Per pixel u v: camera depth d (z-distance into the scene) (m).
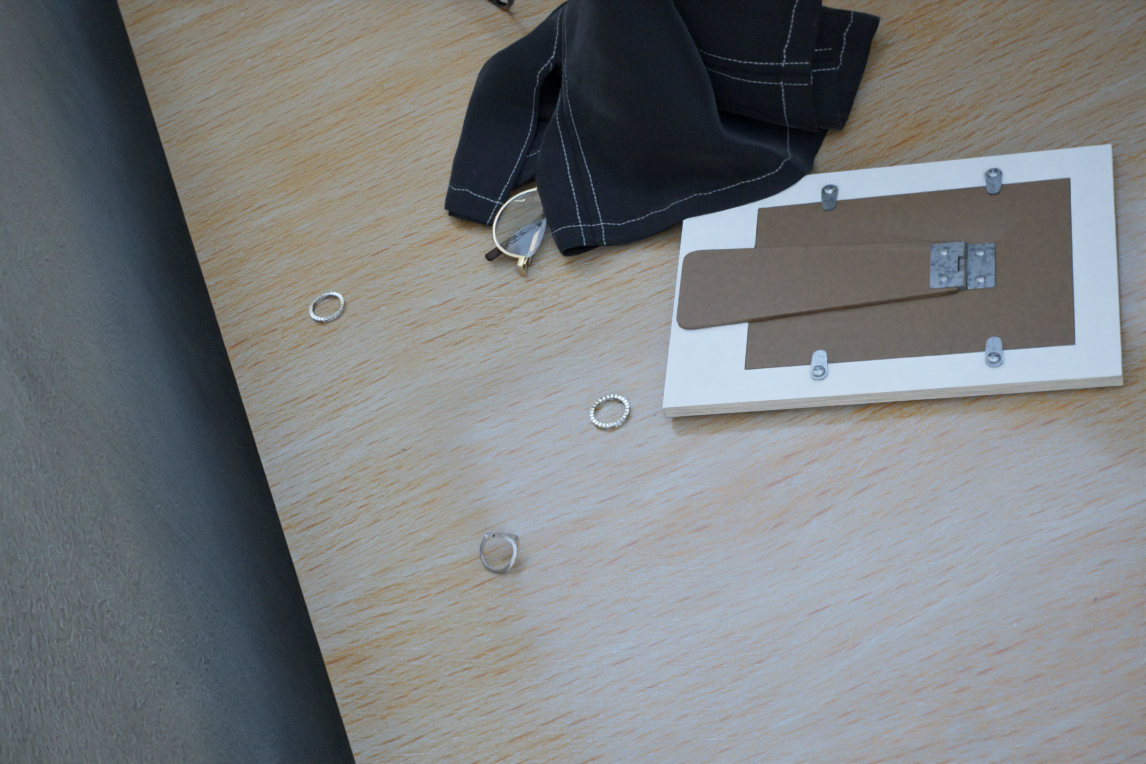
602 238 1.168
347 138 1.292
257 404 1.180
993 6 1.201
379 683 1.042
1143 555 0.963
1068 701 0.930
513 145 1.222
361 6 1.366
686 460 1.070
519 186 1.215
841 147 1.169
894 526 1.011
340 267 1.226
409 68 1.315
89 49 1.613
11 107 1.273
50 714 0.844
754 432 1.068
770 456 1.057
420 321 1.182
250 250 1.257
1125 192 1.092
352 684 1.047
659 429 1.087
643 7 1.104
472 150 1.229
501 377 1.140
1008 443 1.020
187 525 1.209
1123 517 0.978
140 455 1.180
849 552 1.009
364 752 1.020
